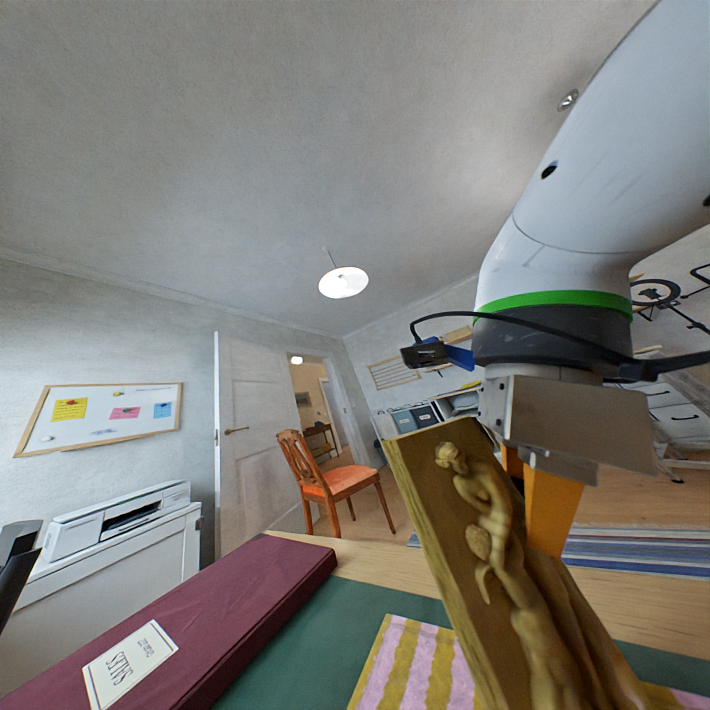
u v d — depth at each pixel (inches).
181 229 54.17
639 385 59.03
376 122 42.84
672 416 54.71
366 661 5.68
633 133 3.25
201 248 60.63
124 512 33.74
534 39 37.05
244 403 63.31
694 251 73.55
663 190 3.59
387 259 84.51
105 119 34.41
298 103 37.76
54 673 6.99
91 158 38.27
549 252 5.65
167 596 9.48
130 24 27.49
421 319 8.08
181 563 34.25
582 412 4.46
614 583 6.19
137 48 29.19
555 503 4.60
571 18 35.75
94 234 50.49
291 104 37.68
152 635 7.55
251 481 53.02
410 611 6.81
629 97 3.08
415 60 36.15
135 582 30.24
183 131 37.74
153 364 58.90
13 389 39.82
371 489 79.55
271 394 75.90
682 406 54.24
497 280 7.20
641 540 32.76
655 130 3.09
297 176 48.81
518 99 44.70
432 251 86.33
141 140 37.59
